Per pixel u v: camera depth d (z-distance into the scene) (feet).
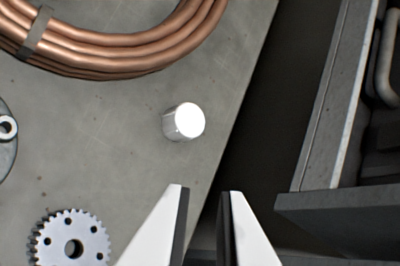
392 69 1.737
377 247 1.451
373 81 1.593
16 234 1.313
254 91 2.940
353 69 1.513
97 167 1.495
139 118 1.611
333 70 1.602
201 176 1.740
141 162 1.595
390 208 1.141
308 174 1.431
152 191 1.607
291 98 2.562
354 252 1.587
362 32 1.575
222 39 1.888
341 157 1.372
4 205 1.303
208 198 2.716
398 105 1.612
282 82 2.726
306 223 1.482
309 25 2.815
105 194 1.501
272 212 2.192
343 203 1.252
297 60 2.717
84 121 1.487
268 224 2.169
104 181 1.504
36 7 1.336
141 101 1.624
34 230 1.302
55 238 1.286
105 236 1.378
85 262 1.330
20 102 1.366
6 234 1.296
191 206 1.697
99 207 1.483
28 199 1.348
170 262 0.214
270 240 2.099
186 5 1.690
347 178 1.588
